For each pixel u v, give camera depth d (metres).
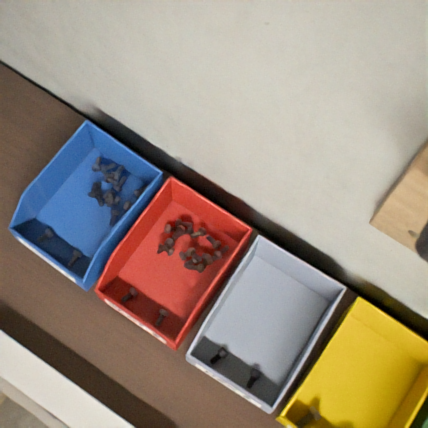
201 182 0.738
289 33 0.425
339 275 0.722
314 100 0.471
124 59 0.598
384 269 0.639
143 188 0.732
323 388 0.682
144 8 0.505
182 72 0.553
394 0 0.349
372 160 0.490
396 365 0.691
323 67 0.433
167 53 0.541
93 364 0.687
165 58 0.550
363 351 0.695
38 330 0.696
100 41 0.597
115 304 0.672
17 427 0.667
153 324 0.698
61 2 0.579
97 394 0.678
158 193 0.678
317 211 0.620
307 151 0.537
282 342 0.695
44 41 0.673
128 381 0.683
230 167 0.656
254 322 0.701
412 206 0.483
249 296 0.709
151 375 0.685
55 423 0.641
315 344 0.698
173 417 0.673
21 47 0.725
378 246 0.605
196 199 0.690
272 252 0.682
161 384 0.682
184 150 0.691
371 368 0.690
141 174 0.727
